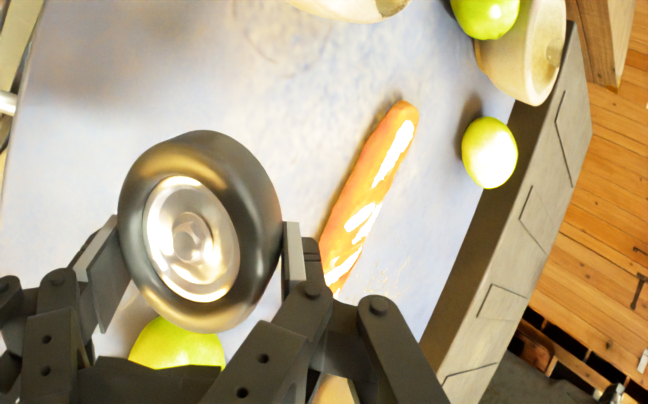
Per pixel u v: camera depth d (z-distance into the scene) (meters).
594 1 0.657
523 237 0.769
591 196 1.873
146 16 0.174
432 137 0.373
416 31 0.307
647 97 1.668
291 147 0.266
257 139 0.246
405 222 0.392
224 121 0.226
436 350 0.716
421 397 0.072
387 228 0.374
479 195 0.492
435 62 0.337
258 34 0.220
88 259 0.099
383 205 0.357
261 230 0.107
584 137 0.919
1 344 0.166
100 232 0.113
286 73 0.243
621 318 1.497
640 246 1.606
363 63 0.282
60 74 0.154
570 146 0.810
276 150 0.259
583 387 2.093
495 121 0.374
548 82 0.370
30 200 0.162
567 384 1.359
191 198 0.115
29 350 0.059
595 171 1.875
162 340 0.201
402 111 0.294
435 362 0.711
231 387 0.064
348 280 0.362
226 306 0.115
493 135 0.366
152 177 0.107
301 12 0.233
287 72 0.243
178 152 0.103
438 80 0.349
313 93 0.262
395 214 0.375
